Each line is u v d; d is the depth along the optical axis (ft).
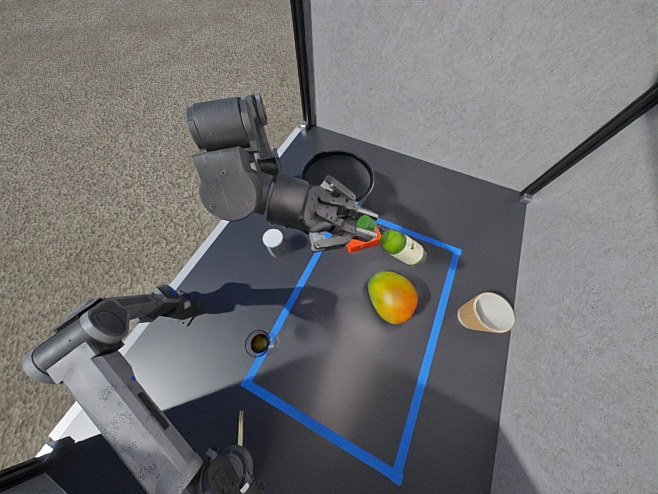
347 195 1.155
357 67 2.505
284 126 7.663
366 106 2.835
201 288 2.356
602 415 1.240
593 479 1.166
